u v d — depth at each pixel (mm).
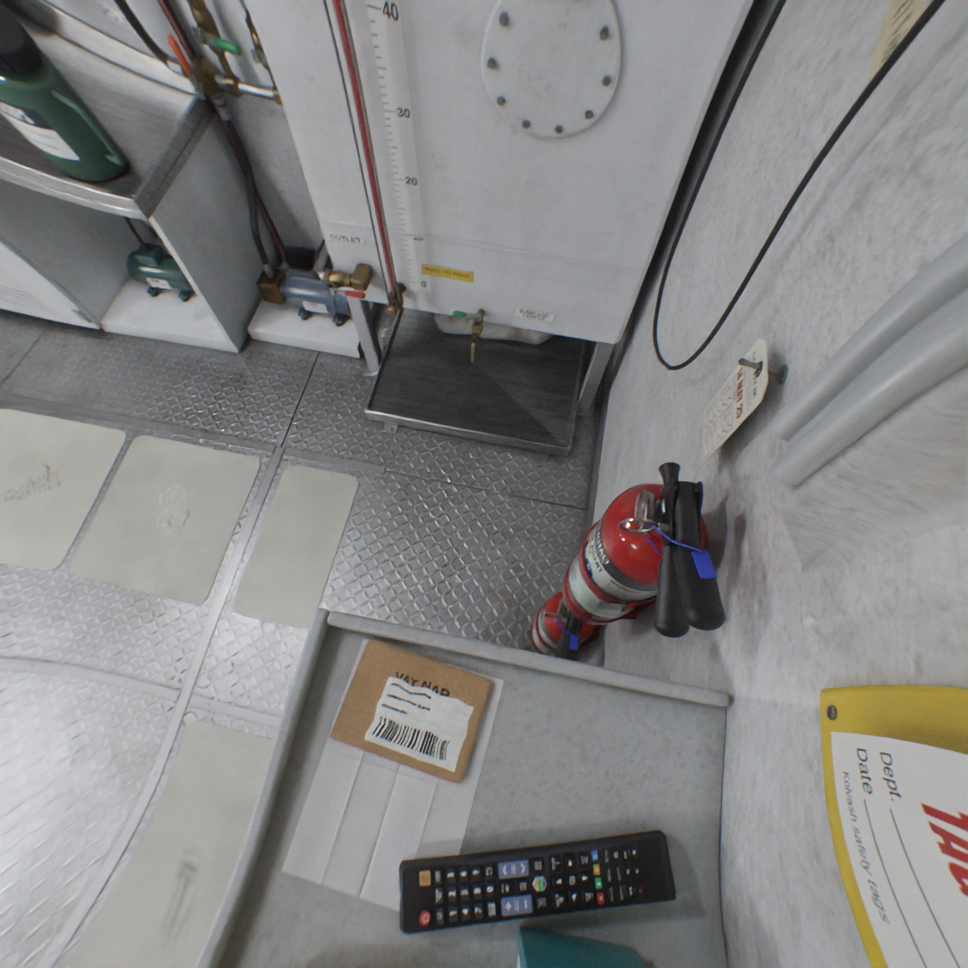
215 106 1277
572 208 975
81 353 1642
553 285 1157
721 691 427
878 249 340
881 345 213
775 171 540
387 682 433
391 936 368
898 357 194
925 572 249
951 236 289
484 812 401
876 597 278
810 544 324
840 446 236
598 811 403
